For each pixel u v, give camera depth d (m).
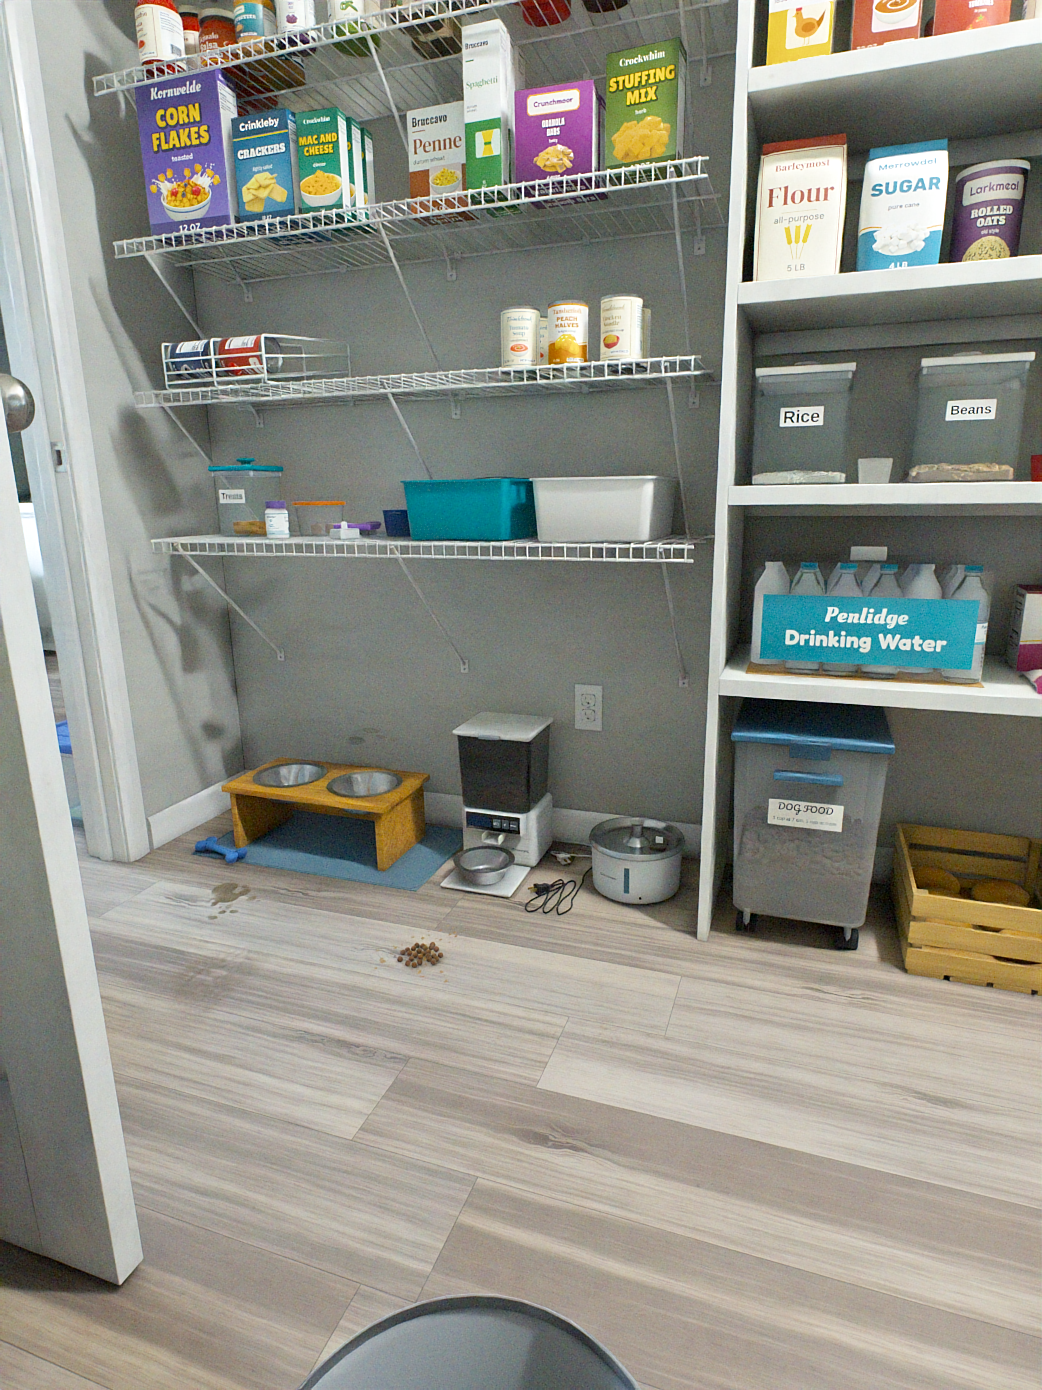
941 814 1.746
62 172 1.675
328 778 2.027
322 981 1.472
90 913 1.722
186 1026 1.351
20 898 0.791
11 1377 0.813
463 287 1.818
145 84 1.576
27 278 1.652
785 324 1.527
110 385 1.824
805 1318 0.863
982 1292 0.888
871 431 1.616
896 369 1.576
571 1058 1.264
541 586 1.925
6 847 0.780
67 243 1.697
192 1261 0.935
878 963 1.508
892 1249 0.940
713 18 1.539
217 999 1.422
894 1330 0.849
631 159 1.355
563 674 1.960
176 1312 0.876
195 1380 0.809
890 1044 1.287
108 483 1.838
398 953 1.559
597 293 1.726
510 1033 1.324
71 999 0.806
